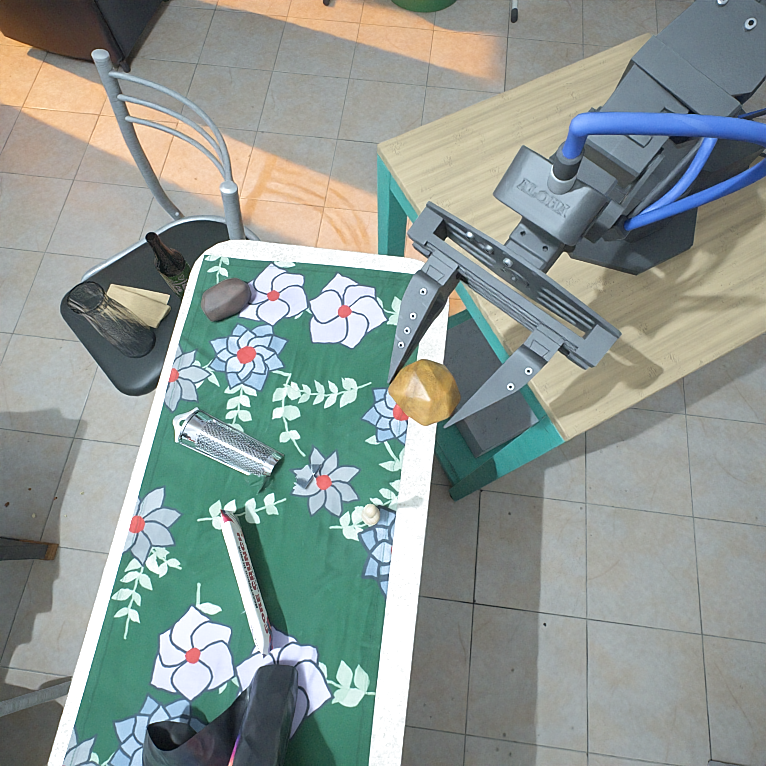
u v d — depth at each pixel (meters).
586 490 1.428
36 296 1.622
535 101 0.707
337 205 1.740
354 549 0.535
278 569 0.529
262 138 1.834
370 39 1.997
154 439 0.574
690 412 1.503
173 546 0.536
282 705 0.453
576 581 1.349
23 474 1.437
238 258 0.651
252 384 0.596
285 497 0.553
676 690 1.267
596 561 1.366
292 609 0.517
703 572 1.357
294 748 0.477
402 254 0.911
